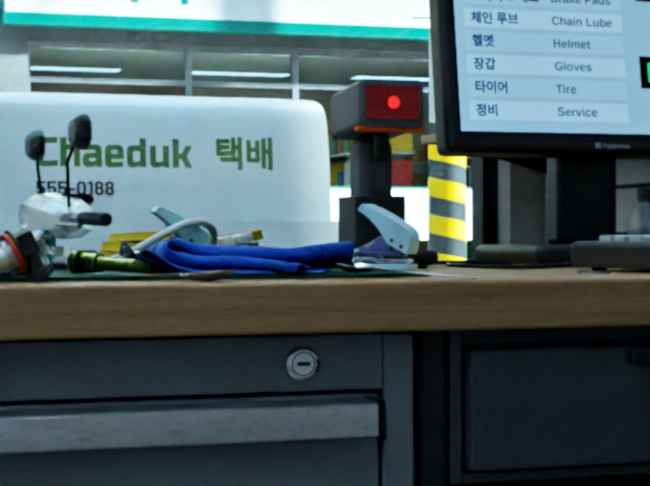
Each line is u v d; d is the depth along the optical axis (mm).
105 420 1036
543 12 1598
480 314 1106
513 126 1570
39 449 1022
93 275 1142
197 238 1354
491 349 1136
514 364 1140
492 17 1580
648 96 1621
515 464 1140
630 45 1623
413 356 1141
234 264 1155
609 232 1661
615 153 1607
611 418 1164
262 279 1140
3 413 1028
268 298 1059
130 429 1040
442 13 1566
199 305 1045
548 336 1161
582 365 1156
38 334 1012
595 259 1359
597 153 1601
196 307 1044
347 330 1077
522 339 1154
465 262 1688
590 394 1158
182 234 1349
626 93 1614
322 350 1113
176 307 1040
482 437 1132
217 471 1090
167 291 1038
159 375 1077
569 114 1591
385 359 1127
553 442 1149
